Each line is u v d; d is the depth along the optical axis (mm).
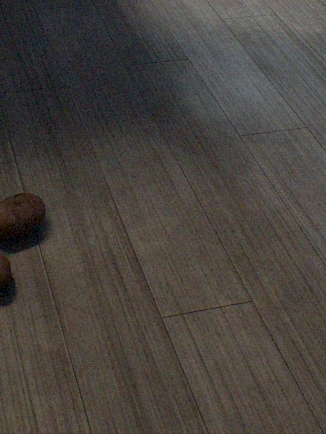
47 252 1191
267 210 1294
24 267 1164
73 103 1517
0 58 1637
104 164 1370
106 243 1213
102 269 1169
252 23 1818
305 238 1245
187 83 1596
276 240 1238
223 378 1024
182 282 1156
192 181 1345
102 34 1741
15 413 967
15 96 1526
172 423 967
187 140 1439
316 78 1637
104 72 1614
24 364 1026
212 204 1299
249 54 1703
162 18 1816
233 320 1103
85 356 1041
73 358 1037
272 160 1404
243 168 1381
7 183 1316
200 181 1346
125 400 990
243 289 1151
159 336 1074
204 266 1184
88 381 1009
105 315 1098
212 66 1654
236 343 1071
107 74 1608
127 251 1202
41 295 1122
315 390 1016
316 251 1222
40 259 1179
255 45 1736
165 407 984
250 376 1028
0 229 1177
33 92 1541
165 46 1712
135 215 1268
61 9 1826
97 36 1733
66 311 1101
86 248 1202
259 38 1762
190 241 1226
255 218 1277
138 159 1386
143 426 961
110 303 1116
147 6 1860
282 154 1419
